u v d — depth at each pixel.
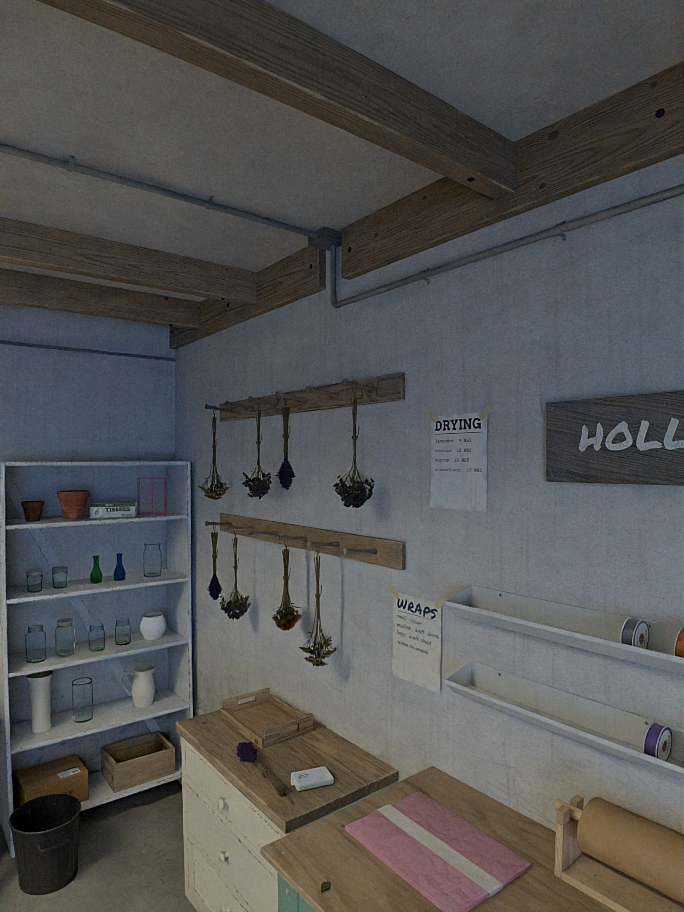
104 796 2.800
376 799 1.562
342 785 1.770
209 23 0.929
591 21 1.038
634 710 1.260
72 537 2.997
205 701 3.036
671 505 1.205
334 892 1.207
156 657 3.275
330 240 2.066
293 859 1.314
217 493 2.725
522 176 1.453
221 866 1.943
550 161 1.388
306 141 1.477
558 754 1.408
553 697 1.417
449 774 1.690
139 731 3.205
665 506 1.215
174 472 3.211
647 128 1.199
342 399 2.071
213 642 2.954
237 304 2.672
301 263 2.252
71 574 2.992
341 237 2.051
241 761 1.914
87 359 3.050
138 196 1.780
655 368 1.231
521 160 1.454
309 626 2.269
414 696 1.809
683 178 1.178
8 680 2.793
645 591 1.246
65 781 2.697
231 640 2.795
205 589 3.028
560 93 1.263
